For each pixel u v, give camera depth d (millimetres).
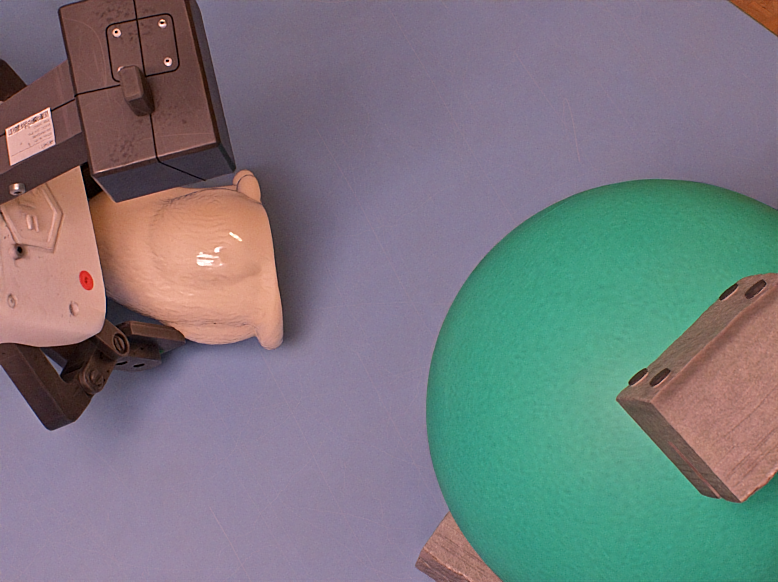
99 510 848
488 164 900
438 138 902
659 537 661
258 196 842
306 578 843
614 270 673
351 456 859
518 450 674
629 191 712
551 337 671
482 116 906
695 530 659
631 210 695
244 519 849
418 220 891
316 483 855
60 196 773
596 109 909
